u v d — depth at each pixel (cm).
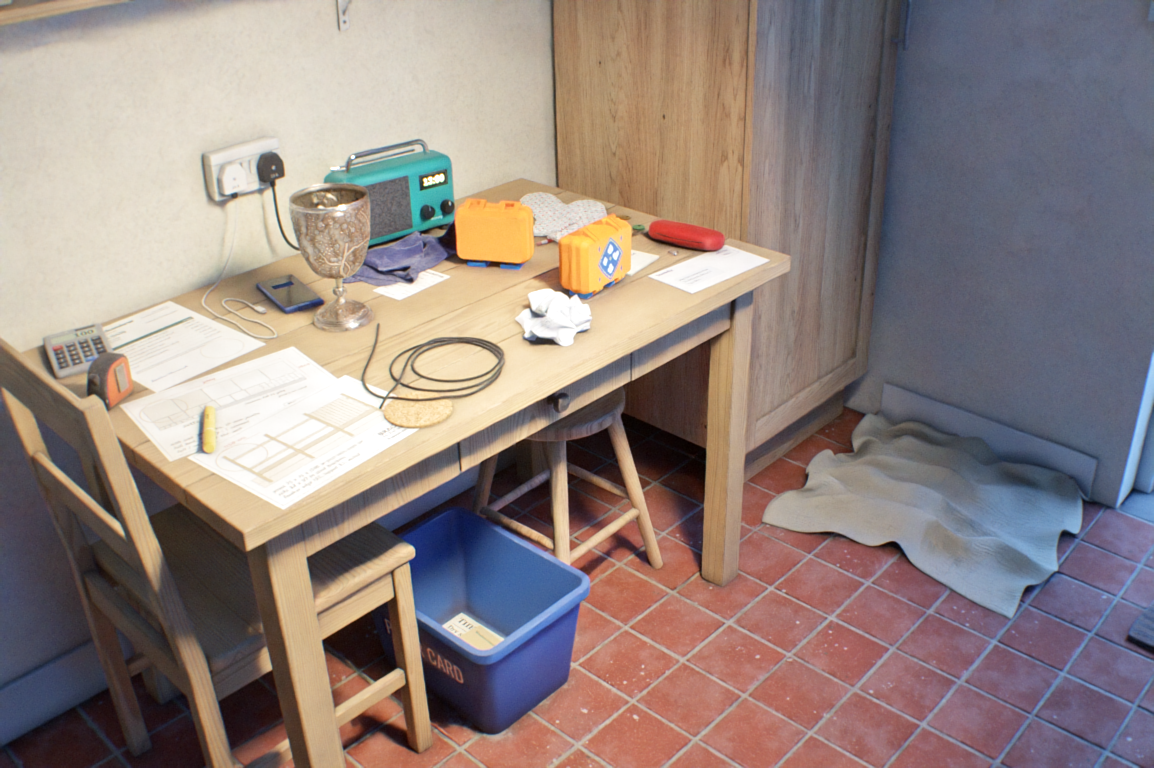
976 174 263.6
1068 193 249.3
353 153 212.3
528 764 200.5
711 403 227.3
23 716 203.3
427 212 220.9
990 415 284.4
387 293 200.2
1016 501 270.3
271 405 164.3
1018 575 244.8
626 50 240.7
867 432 297.9
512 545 221.6
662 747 203.9
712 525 240.0
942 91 261.8
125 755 200.9
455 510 230.4
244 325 189.3
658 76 237.3
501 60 247.3
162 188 195.8
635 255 213.8
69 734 205.1
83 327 184.8
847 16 241.5
